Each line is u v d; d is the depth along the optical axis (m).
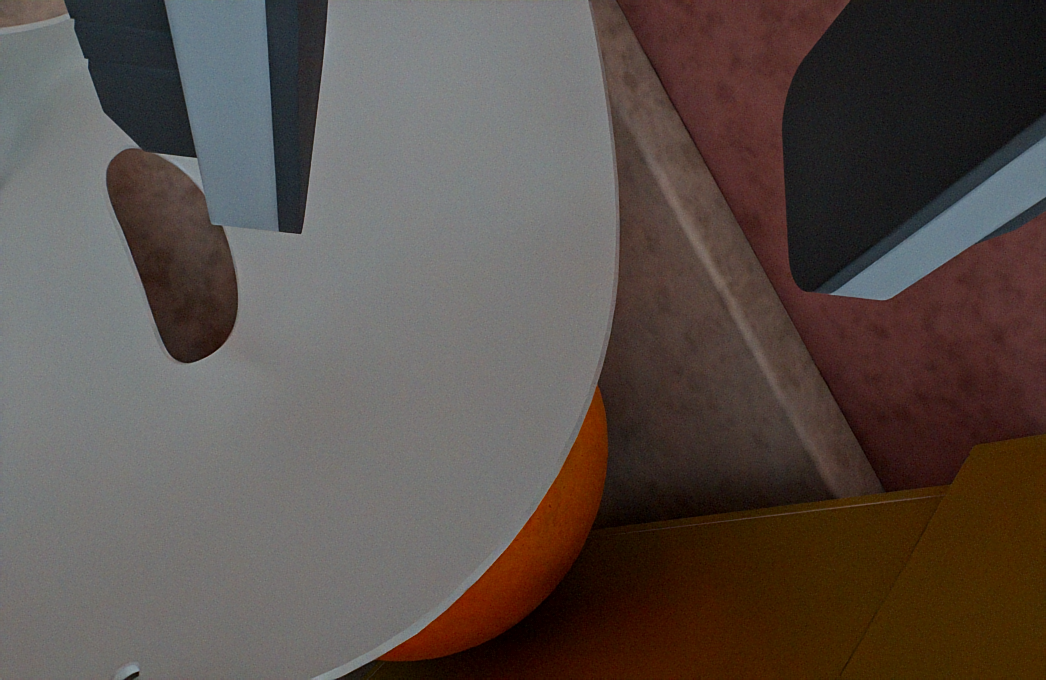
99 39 0.061
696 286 0.198
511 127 0.166
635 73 0.193
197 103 0.060
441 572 0.114
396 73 0.175
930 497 0.159
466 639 0.179
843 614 0.144
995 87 0.062
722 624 0.159
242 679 0.110
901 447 0.208
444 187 0.169
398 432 0.137
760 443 0.207
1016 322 0.179
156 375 0.165
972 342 0.186
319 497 0.134
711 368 0.206
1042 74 0.058
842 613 0.144
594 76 0.159
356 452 0.138
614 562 0.202
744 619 0.157
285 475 0.141
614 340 0.220
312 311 0.169
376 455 0.135
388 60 0.175
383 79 0.175
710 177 0.199
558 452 0.120
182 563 0.136
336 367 0.158
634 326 0.214
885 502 0.165
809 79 0.088
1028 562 0.125
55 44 0.178
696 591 0.173
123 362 0.169
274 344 0.166
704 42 0.192
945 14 0.068
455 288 0.156
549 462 0.119
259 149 0.065
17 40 0.176
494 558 0.113
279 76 0.057
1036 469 0.142
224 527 0.138
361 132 0.176
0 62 0.183
